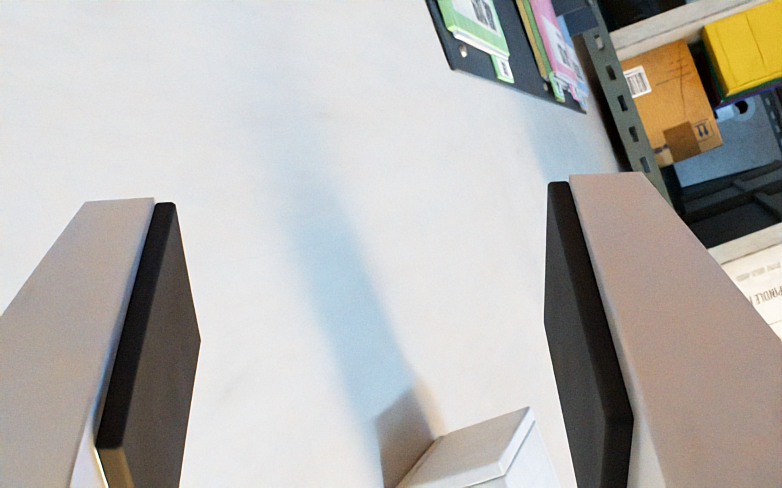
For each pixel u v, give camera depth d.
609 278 0.091
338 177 0.384
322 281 0.333
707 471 0.072
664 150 1.907
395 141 0.481
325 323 0.323
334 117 0.405
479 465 0.313
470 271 0.533
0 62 0.197
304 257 0.325
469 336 0.486
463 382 0.449
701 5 1.716
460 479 0.314
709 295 0.089
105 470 0.077
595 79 2.281
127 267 0.092
